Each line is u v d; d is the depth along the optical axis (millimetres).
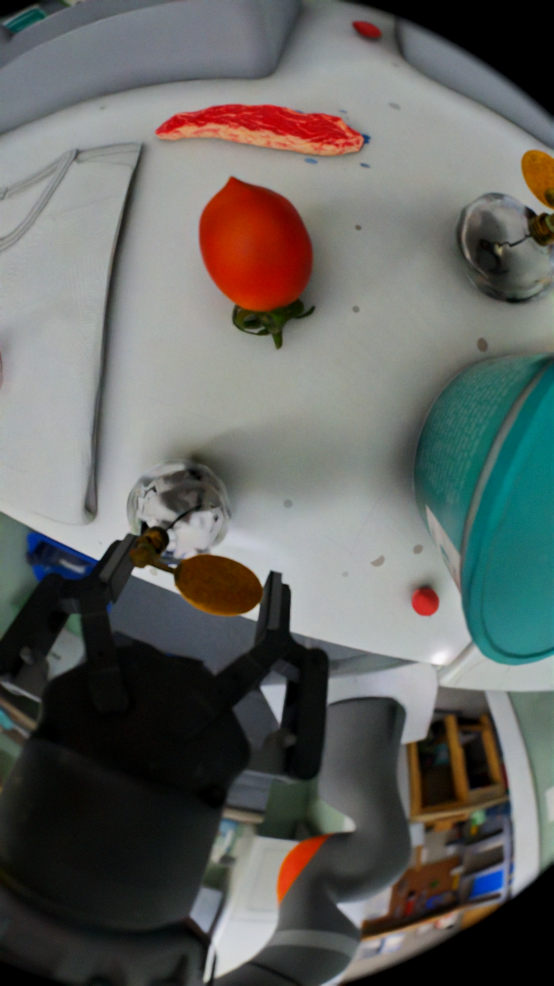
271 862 705
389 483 173
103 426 222
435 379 141
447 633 194
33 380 213
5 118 97
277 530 210
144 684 99
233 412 189
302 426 179
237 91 87
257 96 87
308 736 84
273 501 203
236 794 980
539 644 74
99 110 111
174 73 75
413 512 174
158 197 144
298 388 171
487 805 556
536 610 71
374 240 121
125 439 220
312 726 87
